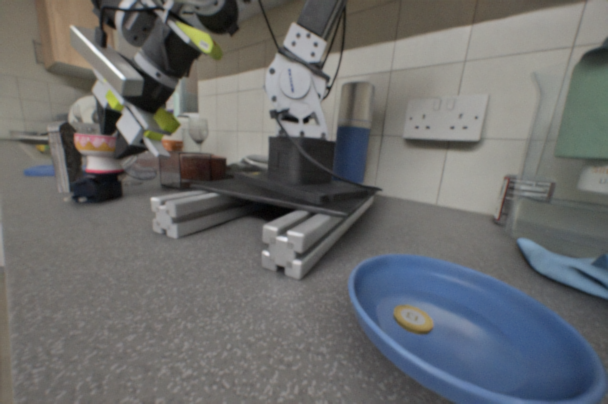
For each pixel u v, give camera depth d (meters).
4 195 0.362
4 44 1.629
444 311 0.158
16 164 0.660
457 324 0.147
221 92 0.986
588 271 0.201
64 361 0.110
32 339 0.120
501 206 0.413
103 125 0.371
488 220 0.438
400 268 0.191
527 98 0.427
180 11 0.355
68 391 0.098
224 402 0.098
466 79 0.478
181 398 0.098
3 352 1.061
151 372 0.108
